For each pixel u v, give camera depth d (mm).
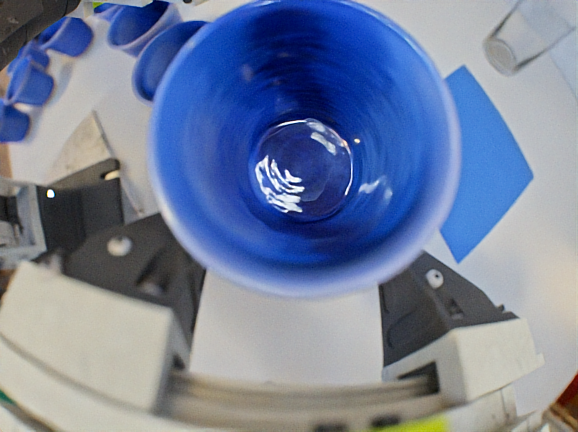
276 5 61
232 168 108
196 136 77
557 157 205
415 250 55
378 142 98
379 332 232
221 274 58
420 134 67
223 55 70
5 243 122
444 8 224
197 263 66
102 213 243
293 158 130
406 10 231
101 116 269
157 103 60
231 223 77
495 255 219
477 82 221
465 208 222
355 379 233
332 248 75
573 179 200
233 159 110
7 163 1204
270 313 243
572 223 200
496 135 218
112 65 270
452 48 225
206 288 250
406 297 77
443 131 58
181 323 52
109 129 267
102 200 243
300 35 73
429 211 57
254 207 112
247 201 110
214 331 249
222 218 75
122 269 51
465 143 223
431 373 54
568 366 185
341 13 61
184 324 56
